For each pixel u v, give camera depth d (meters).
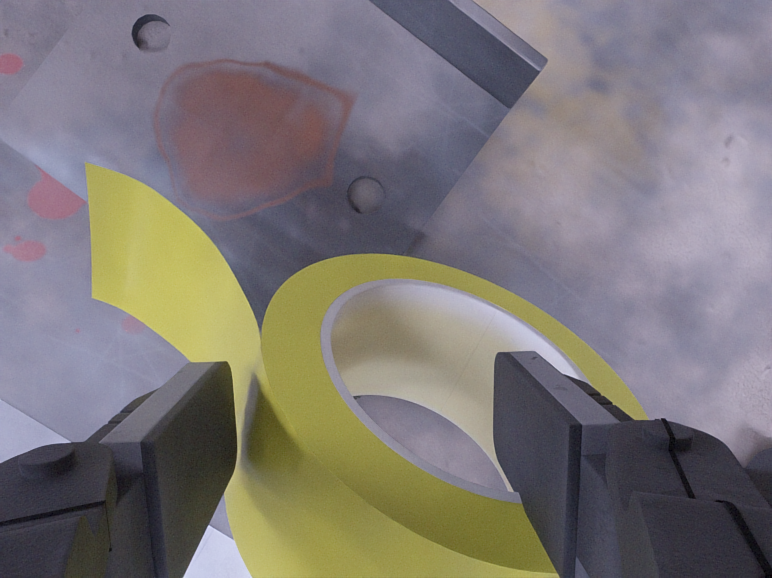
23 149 0.194
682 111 0.212
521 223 0.209
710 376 0.213
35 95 0.194
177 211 0.126
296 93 0.199
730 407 0.214
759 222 0.214
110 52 0.196
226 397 0.096
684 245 0.212
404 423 0.207
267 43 0.199
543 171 0.209
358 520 0.078
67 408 0.201
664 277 0.212
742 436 0.214
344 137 0.200
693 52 0.212
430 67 0.202
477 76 0.197
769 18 0.213
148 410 0.072
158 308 0.143
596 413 0.068
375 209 0.206
